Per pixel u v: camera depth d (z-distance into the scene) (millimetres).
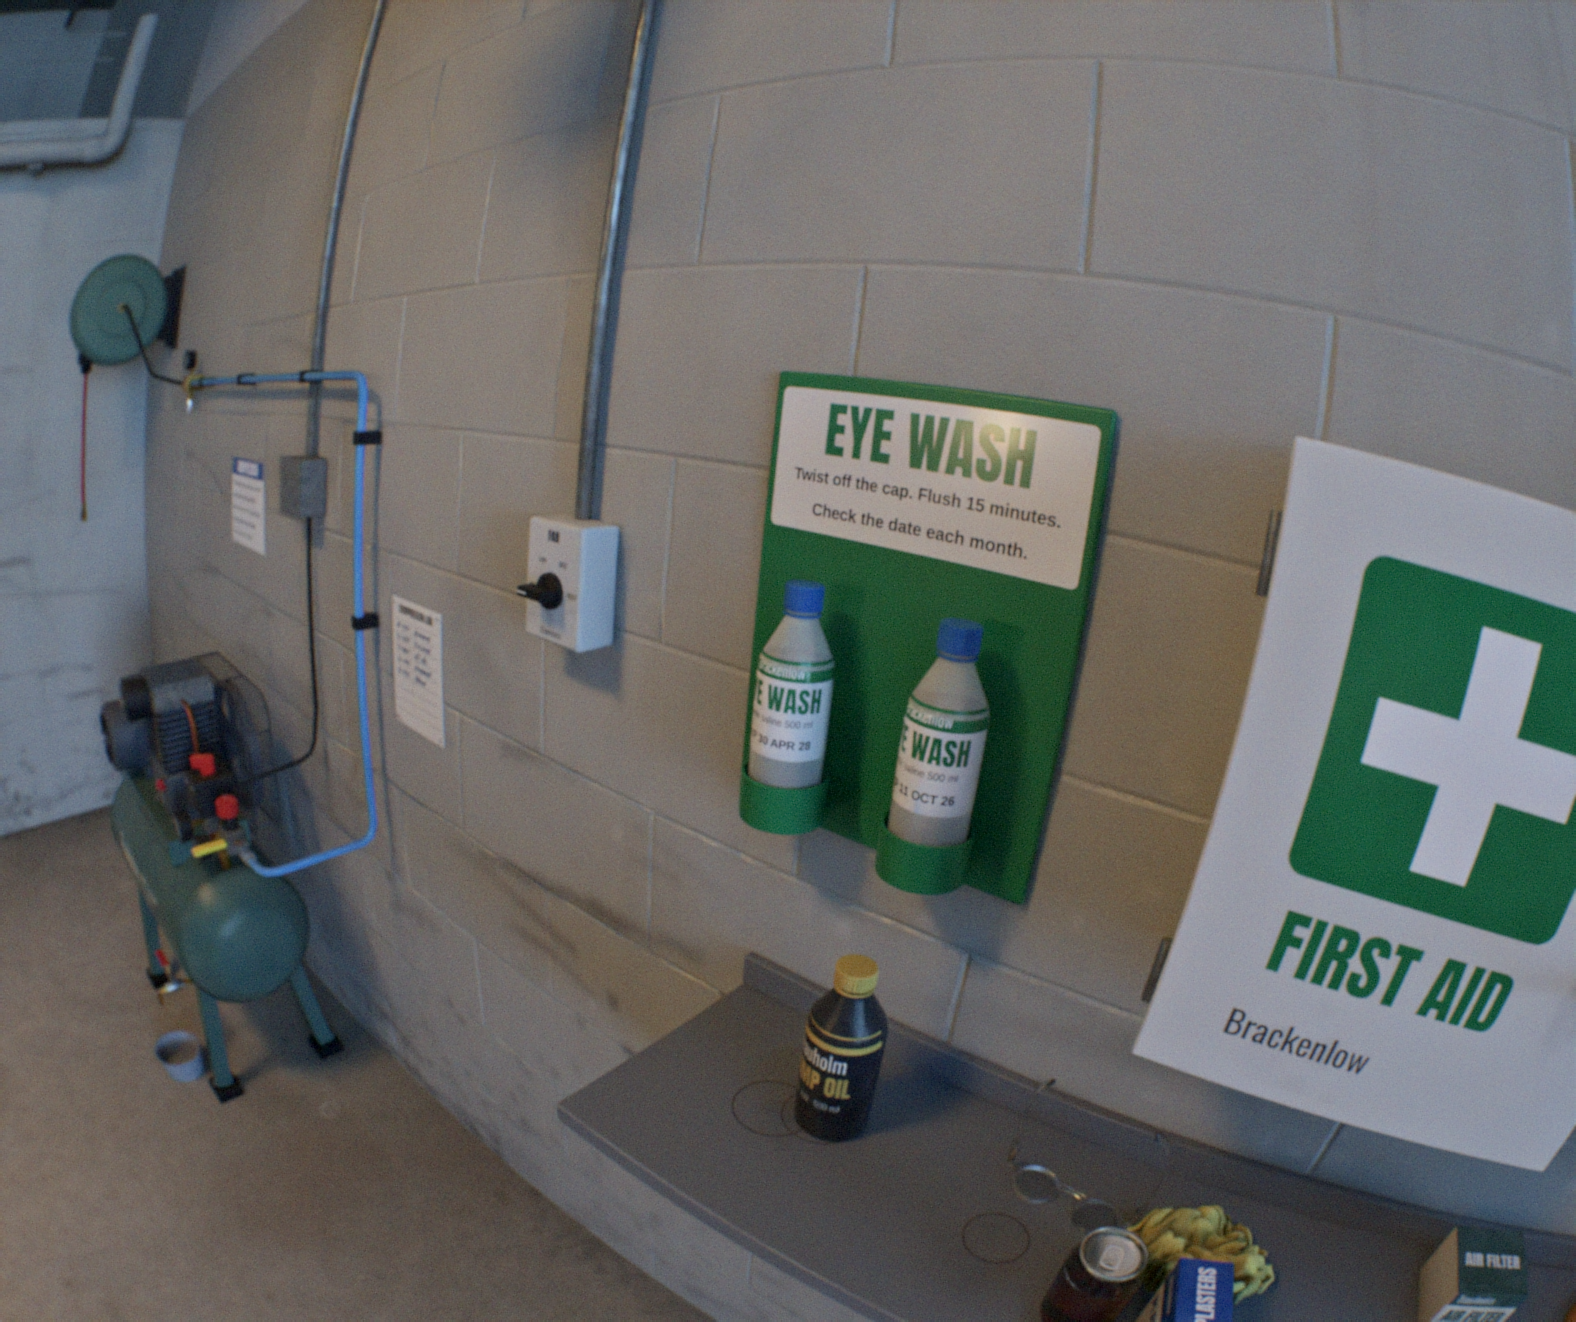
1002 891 760
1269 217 534
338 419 1327
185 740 1395
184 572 2066
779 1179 679
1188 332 593
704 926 999
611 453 948
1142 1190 673
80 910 1838
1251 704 466
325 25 1285
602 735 1037
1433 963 414
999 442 689
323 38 1290
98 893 1944
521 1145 1442
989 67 626
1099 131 591
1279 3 472
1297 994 469
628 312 900
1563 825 357
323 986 1907
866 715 809
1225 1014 499
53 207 1660
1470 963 399
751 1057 839
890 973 859
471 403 1087
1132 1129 712
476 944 1336
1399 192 469
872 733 808
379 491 1264
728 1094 781
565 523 933
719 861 964
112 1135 1180
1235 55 509
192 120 1897
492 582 1115
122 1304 799
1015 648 715
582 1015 1194
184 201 1909
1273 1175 632
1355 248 502
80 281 1869
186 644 2151
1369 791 430
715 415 857
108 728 1457
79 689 2256
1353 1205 584
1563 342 420
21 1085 1154
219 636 1909
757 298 804
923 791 698
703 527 891
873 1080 722
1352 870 441
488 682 1159
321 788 1612
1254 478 588
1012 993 782
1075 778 715
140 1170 1133
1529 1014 373
